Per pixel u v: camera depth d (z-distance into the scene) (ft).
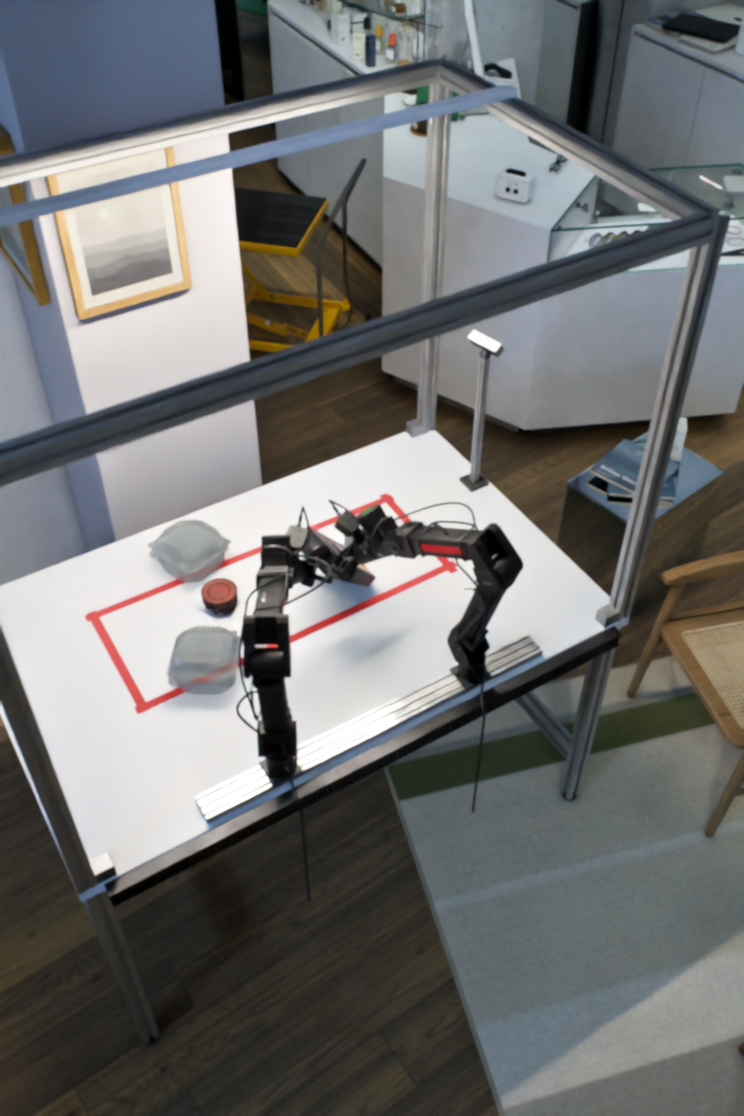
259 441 14.180
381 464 9.712
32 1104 8.242
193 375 8.897
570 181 12.856
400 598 8.505
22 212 5.902
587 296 12.672
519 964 9.027
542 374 13.393
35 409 10.009
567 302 12.693
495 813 10.081
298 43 17.074
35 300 8.096
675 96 16.449
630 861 9.722
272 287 17.028
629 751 10.591
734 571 9.888
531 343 13.091
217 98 7.530
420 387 9.742
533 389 13.541
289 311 16.512
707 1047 8.538
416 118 6.899
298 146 6.565
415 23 14.364
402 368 14.698
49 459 4.556
